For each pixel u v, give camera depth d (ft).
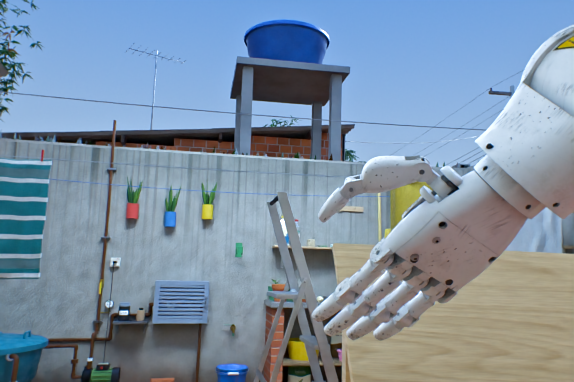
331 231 16.935
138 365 15.475
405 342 1.841
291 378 15.306
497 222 1.314
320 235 16.859
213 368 15.784
